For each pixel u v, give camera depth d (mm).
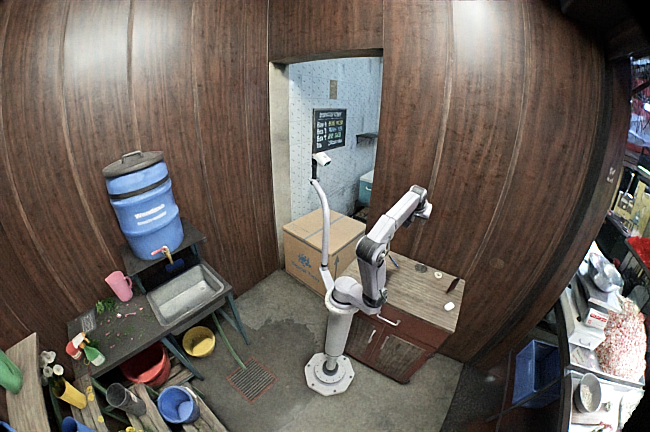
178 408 800
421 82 913
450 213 1077
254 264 2099
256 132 1638
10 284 283
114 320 852
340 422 1027
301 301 2036
